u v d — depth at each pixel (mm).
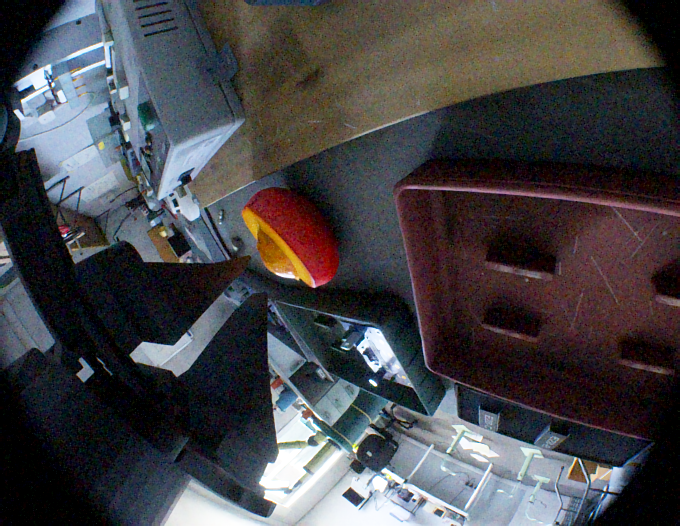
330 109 96
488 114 75
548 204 74
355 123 92
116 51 116
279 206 140
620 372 74
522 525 1560
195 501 1630
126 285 52
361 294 185
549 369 105
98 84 346
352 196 142
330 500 2935
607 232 62
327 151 136
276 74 102
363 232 153
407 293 156
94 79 322
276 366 1938
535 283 91
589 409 78
